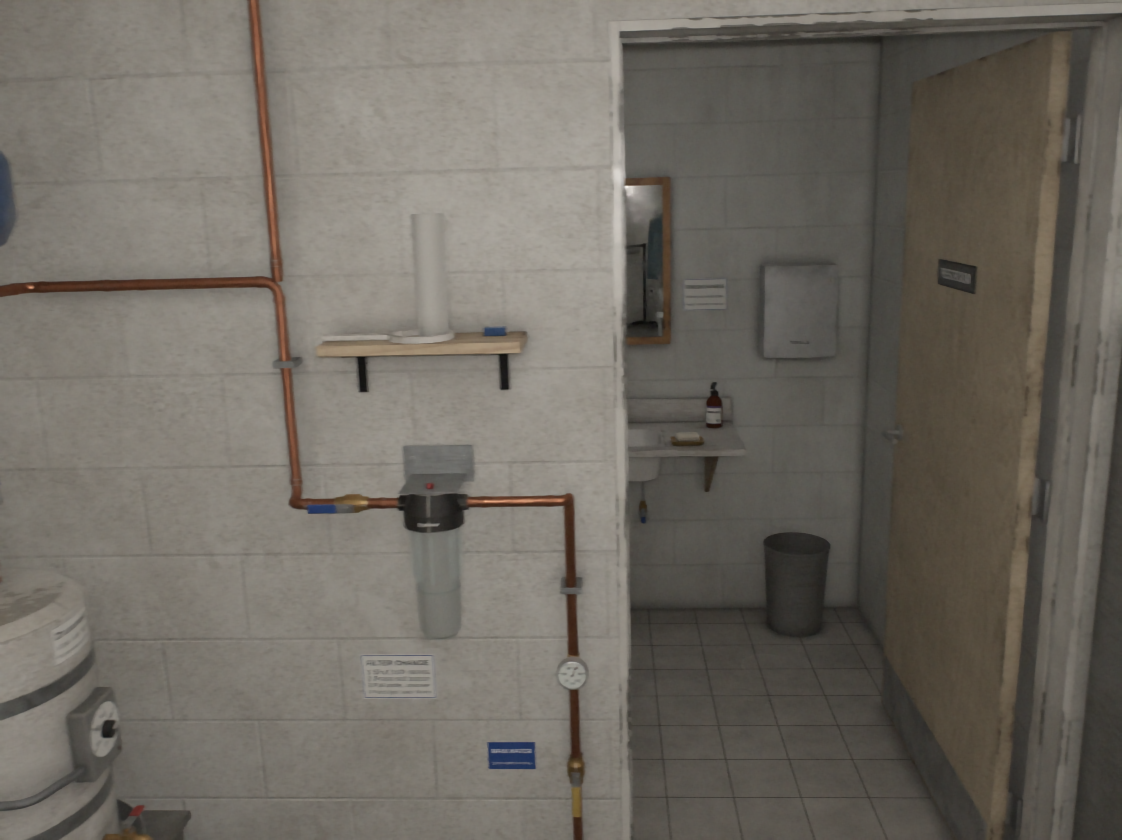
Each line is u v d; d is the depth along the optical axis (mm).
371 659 2188
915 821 2765
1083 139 2006
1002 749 2367
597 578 2121
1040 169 2073
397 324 2015
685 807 2857
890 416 3629
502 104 1907
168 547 2150
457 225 1964
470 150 1930
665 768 3053
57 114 1950
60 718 1764
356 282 1999
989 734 2409
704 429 3878
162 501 2126
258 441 2085
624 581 2120
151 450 2101
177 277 2013
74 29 1911
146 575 2167
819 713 3346
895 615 3196
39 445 2110
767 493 4082
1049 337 2308
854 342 3924
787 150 3769
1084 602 2083
